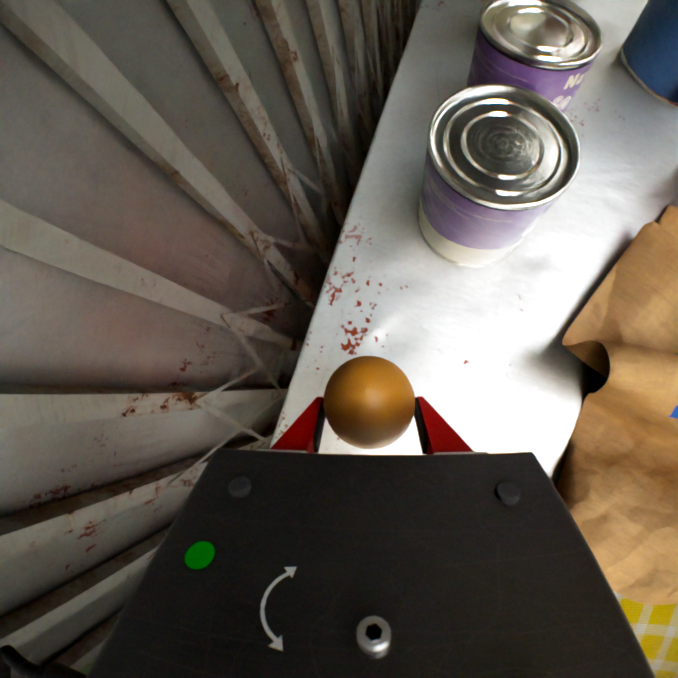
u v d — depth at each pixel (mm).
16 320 167
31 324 177
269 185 410
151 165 231
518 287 198
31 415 170
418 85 235
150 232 253
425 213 188
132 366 277
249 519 71
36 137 144
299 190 447
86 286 211
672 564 120
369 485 79
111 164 198
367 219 226
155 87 205
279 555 62
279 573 58
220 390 398
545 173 131
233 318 383
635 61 186
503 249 178
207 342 385
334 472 84
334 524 69
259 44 289
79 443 236
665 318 158
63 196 173
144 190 233
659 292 159
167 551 63
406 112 233
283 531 68
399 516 69
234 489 78
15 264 157
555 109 130
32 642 200
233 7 236
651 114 190
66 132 159
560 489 166
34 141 144
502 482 73
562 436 179
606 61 203
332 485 80
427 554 60
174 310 312
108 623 294
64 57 124
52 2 104
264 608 52
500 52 145
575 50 135
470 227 158
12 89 121
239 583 56
